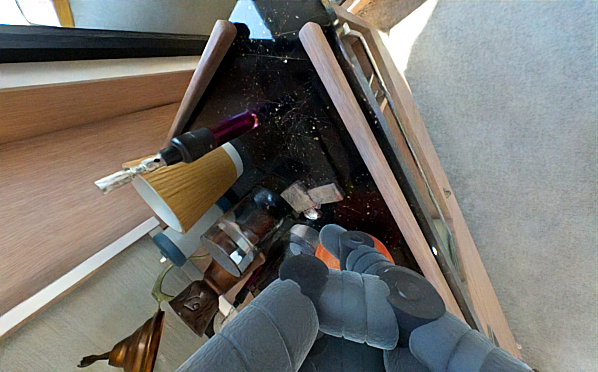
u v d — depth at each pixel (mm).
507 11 542
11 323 243
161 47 352
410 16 655
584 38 499
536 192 718
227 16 621
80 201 348
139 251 372
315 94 143
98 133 393
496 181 769
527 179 712
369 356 69
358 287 67
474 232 927
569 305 864
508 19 548
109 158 394
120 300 336
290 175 212
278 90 160
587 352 933
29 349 263
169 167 177
